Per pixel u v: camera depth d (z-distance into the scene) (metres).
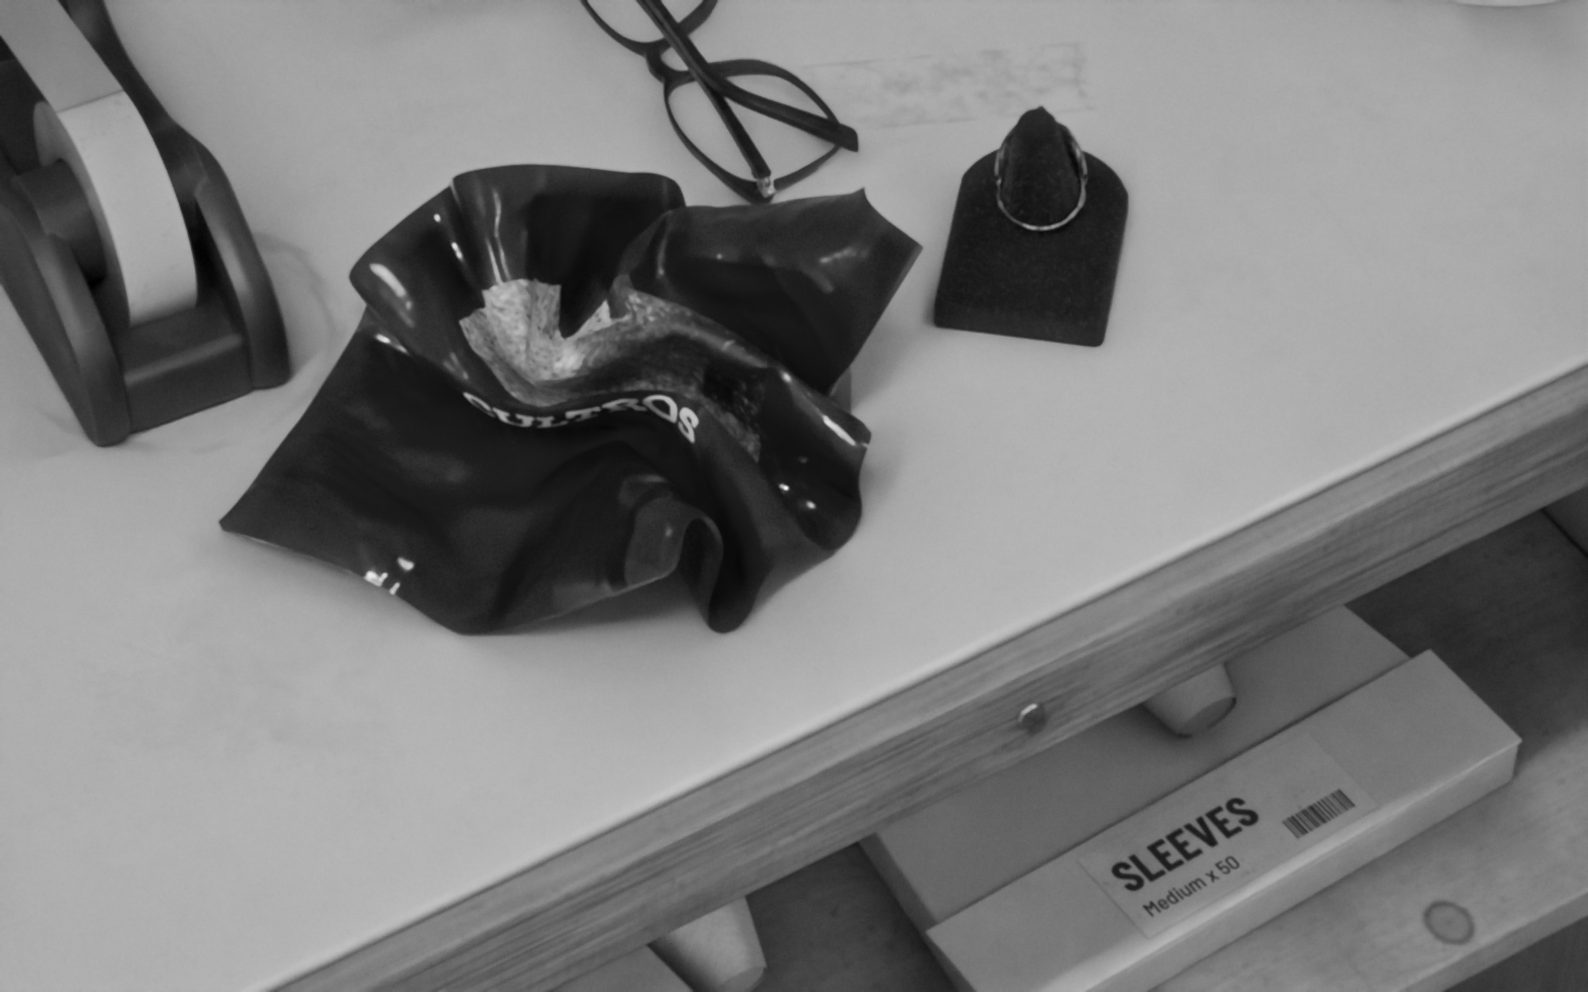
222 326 1.208
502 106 1.298
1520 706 1.614
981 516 1.194
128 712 1.149
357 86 1.304
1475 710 1.582
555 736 1.144
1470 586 1.652
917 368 1.229
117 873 1.115
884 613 1.171
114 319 1.210
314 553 1.170
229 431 1.214
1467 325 1.240
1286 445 1.211
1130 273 1.254
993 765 1.182
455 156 1.285
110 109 1.192
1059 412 1.219
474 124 1.293
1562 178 1.279
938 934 1.517
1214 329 1.239
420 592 1.166
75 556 1.184
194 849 1.120
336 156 1.285
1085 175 1.250
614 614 1.171
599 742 1.143
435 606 1.166
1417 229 1.265
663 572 1.109
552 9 1.326
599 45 1.316
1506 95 1.302
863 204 1.162
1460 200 1.273
